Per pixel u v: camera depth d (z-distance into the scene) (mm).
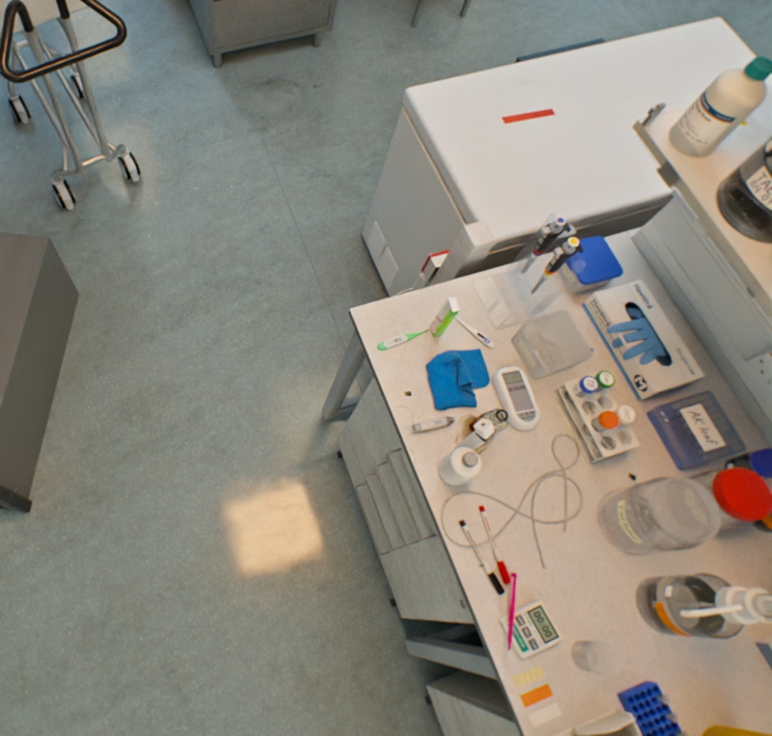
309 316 2475
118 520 2124
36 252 2082
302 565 2070
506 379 1401
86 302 2487
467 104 1855
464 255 1557
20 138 2851
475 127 1815
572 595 1233
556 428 1382
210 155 2825
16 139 2848
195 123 2907
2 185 2733
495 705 1404
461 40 3177
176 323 2453
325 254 2603
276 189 2747
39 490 2163
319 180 2772
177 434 2258
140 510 2139
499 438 1370
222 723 1872
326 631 1985
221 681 1920
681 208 1435
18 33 3150
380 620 2001
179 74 3042
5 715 1873
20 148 2825
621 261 1576
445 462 1280
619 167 1759
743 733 1062
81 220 2659
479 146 1784
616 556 1266
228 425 2275
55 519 2122
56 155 2811
